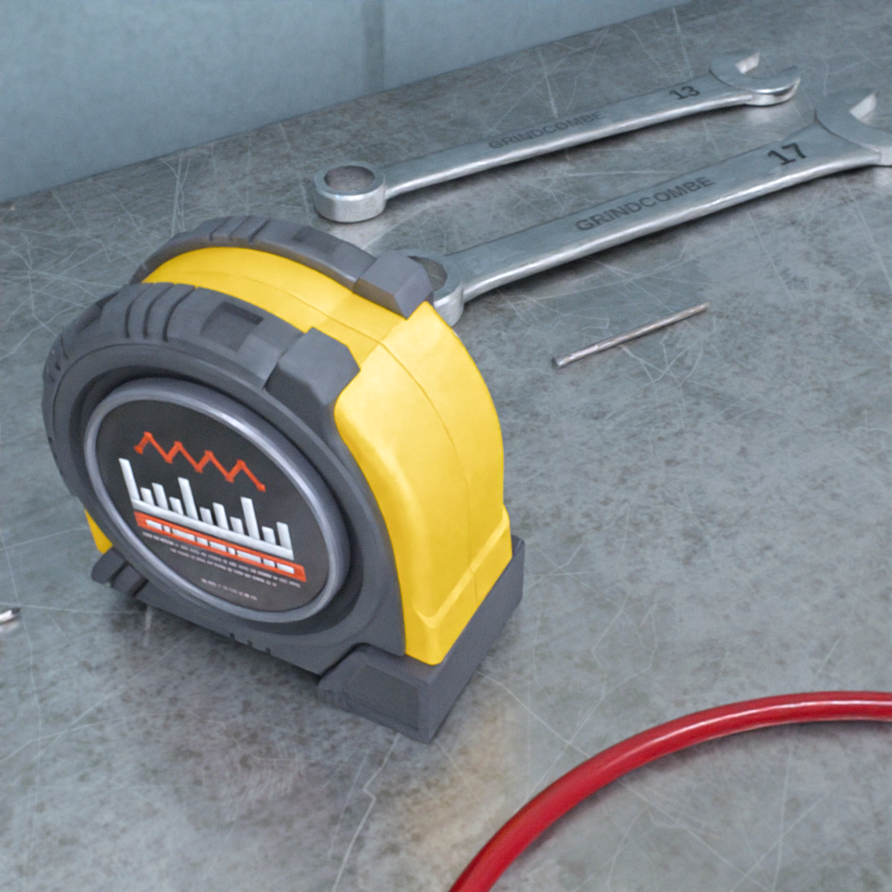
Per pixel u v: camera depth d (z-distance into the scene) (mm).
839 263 402
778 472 338
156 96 435
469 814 269
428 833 266
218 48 436
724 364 368
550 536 323
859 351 372
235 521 263
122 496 276
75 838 265
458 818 268
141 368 253
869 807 269
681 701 288
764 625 303
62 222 418
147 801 271
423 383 250
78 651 298
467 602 276
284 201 426
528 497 332
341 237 412
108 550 294
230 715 286
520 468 339
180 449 257
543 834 265
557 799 264
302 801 271
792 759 278
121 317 248
